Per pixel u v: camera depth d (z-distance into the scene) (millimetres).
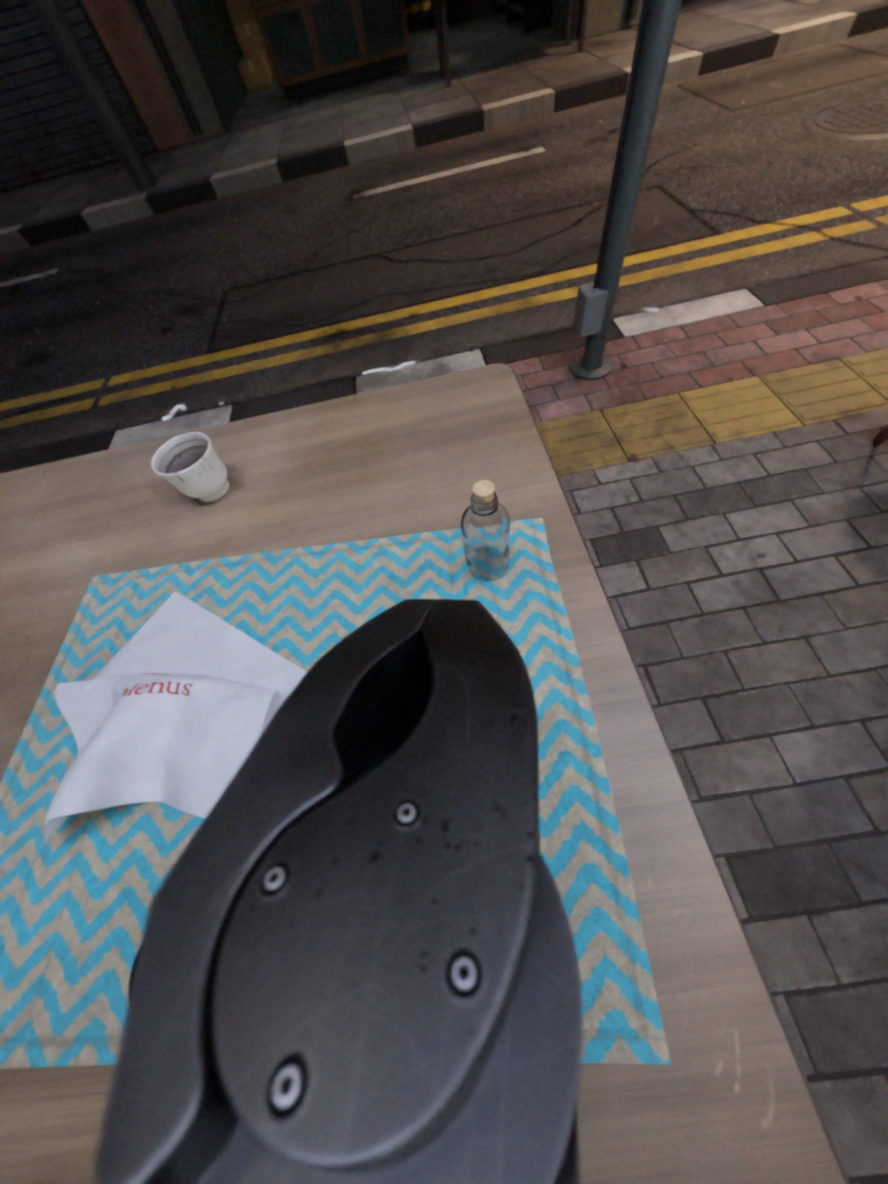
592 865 248
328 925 59
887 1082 656
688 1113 197
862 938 738
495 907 58
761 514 1207
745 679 986
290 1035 50
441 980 53
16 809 318
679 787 264
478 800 72
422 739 84
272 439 510
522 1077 53
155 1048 51
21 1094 235
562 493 400
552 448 1469
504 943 55
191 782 291
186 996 54
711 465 1324
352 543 403
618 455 1402
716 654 1025
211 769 289
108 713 334
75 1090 233
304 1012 52
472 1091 53
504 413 471
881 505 1166
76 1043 242
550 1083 53
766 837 830
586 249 2148
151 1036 52
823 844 812
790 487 1239
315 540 416
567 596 343
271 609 378
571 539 371
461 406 489
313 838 70
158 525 461
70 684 342
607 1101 202
